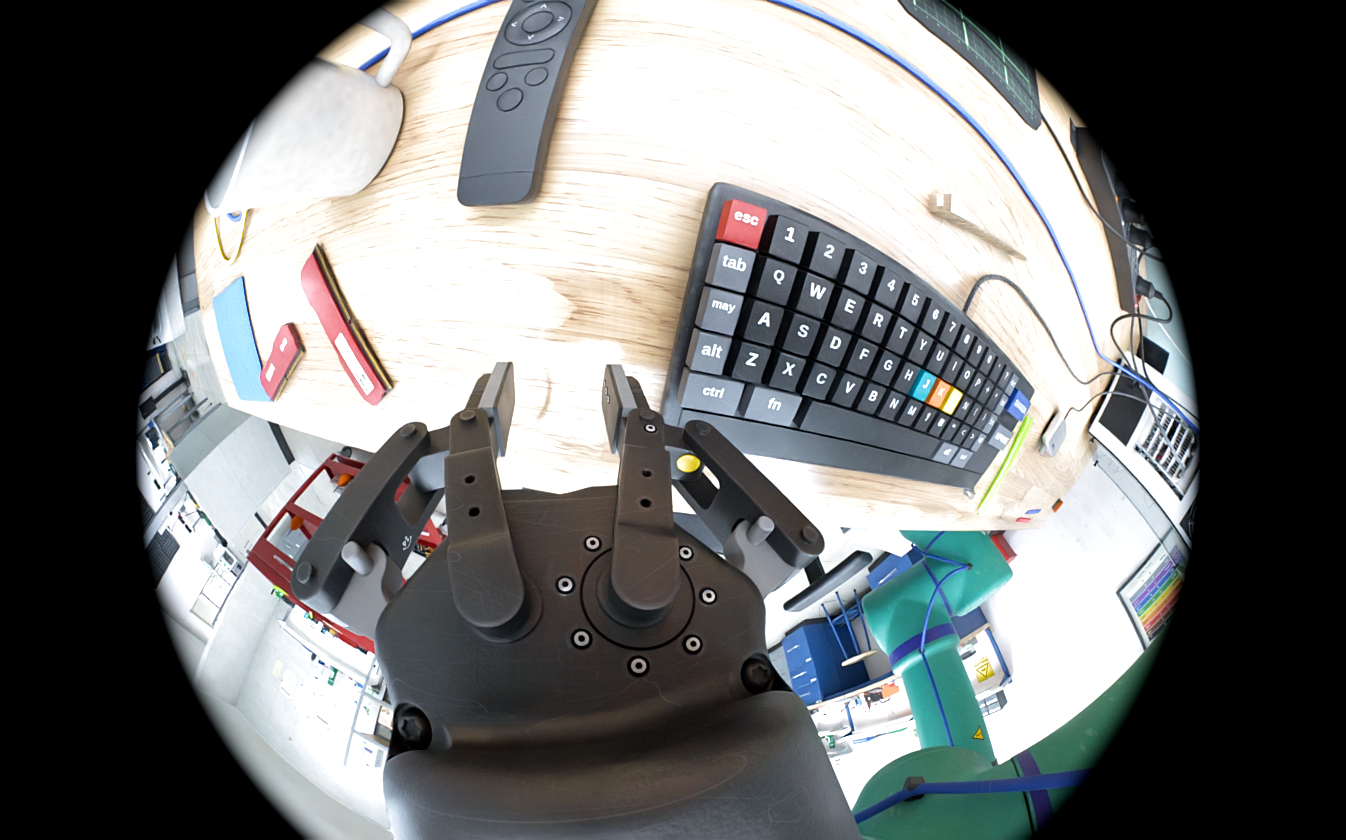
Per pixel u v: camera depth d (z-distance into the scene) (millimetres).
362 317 115
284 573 407
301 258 71
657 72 59
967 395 144
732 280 101
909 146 67
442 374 148
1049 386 150
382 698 1165
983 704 691
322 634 1196
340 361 122
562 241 113
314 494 1262
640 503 63
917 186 82
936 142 59
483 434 71
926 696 268
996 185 60
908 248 107
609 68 56
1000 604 1008
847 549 1651
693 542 64
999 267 97
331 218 66
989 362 114
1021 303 108
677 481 105
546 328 139
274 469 832
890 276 94
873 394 132
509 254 113
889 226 102
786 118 73
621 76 60
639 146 86
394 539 53
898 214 96
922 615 381
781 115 72
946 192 79
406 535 59
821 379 127
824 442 164
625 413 100
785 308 119
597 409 171
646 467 70
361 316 114
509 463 193
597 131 79
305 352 114
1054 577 659
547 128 69
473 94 52
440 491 76
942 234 97
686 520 646
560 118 72
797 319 110
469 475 54
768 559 72
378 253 94
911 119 55
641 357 153
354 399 149
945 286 117
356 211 72
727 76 60
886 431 147
